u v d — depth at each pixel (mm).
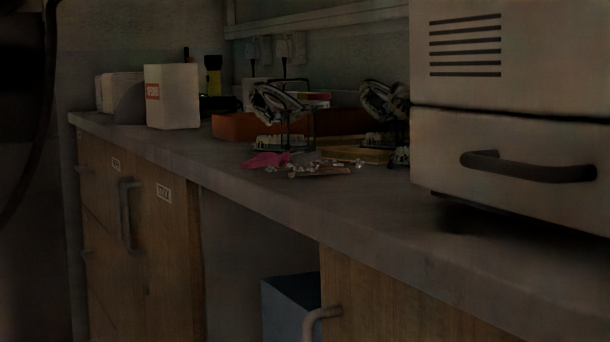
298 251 1298
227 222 1250
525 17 538
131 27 2512
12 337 470
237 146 1268
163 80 1637
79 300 2547
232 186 935
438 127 649
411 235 586
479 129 593
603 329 389
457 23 618
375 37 1717
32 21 520
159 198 1419
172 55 2567
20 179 460
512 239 564
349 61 1842
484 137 588
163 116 1647
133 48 2521
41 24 526
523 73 545
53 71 473
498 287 466
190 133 1542
